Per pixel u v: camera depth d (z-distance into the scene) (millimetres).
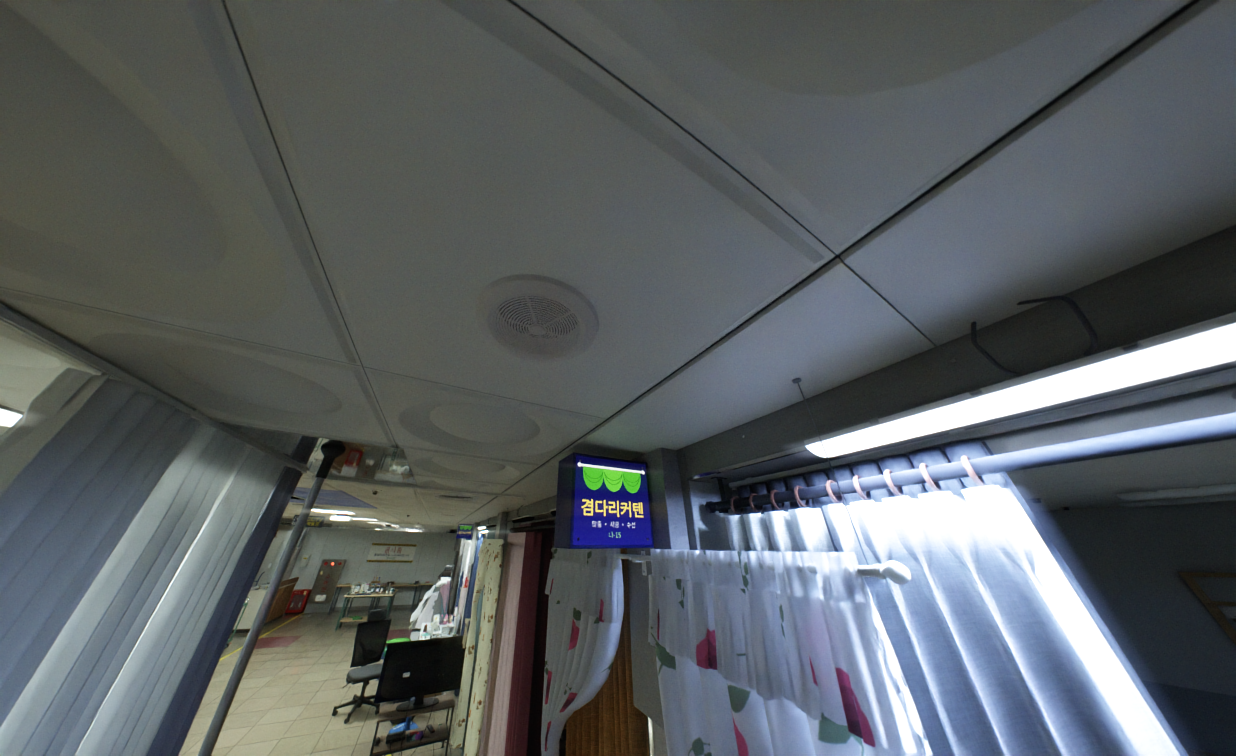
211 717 3259
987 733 380
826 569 456
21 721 479
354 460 1224
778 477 835
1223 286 273
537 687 1940
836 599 424
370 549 9568
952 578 443
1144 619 2159
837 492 600
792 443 677
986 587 379
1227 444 550
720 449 877
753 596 528
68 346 462
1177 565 2092
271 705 3612
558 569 1377
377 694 2930
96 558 564
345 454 1135
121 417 562
